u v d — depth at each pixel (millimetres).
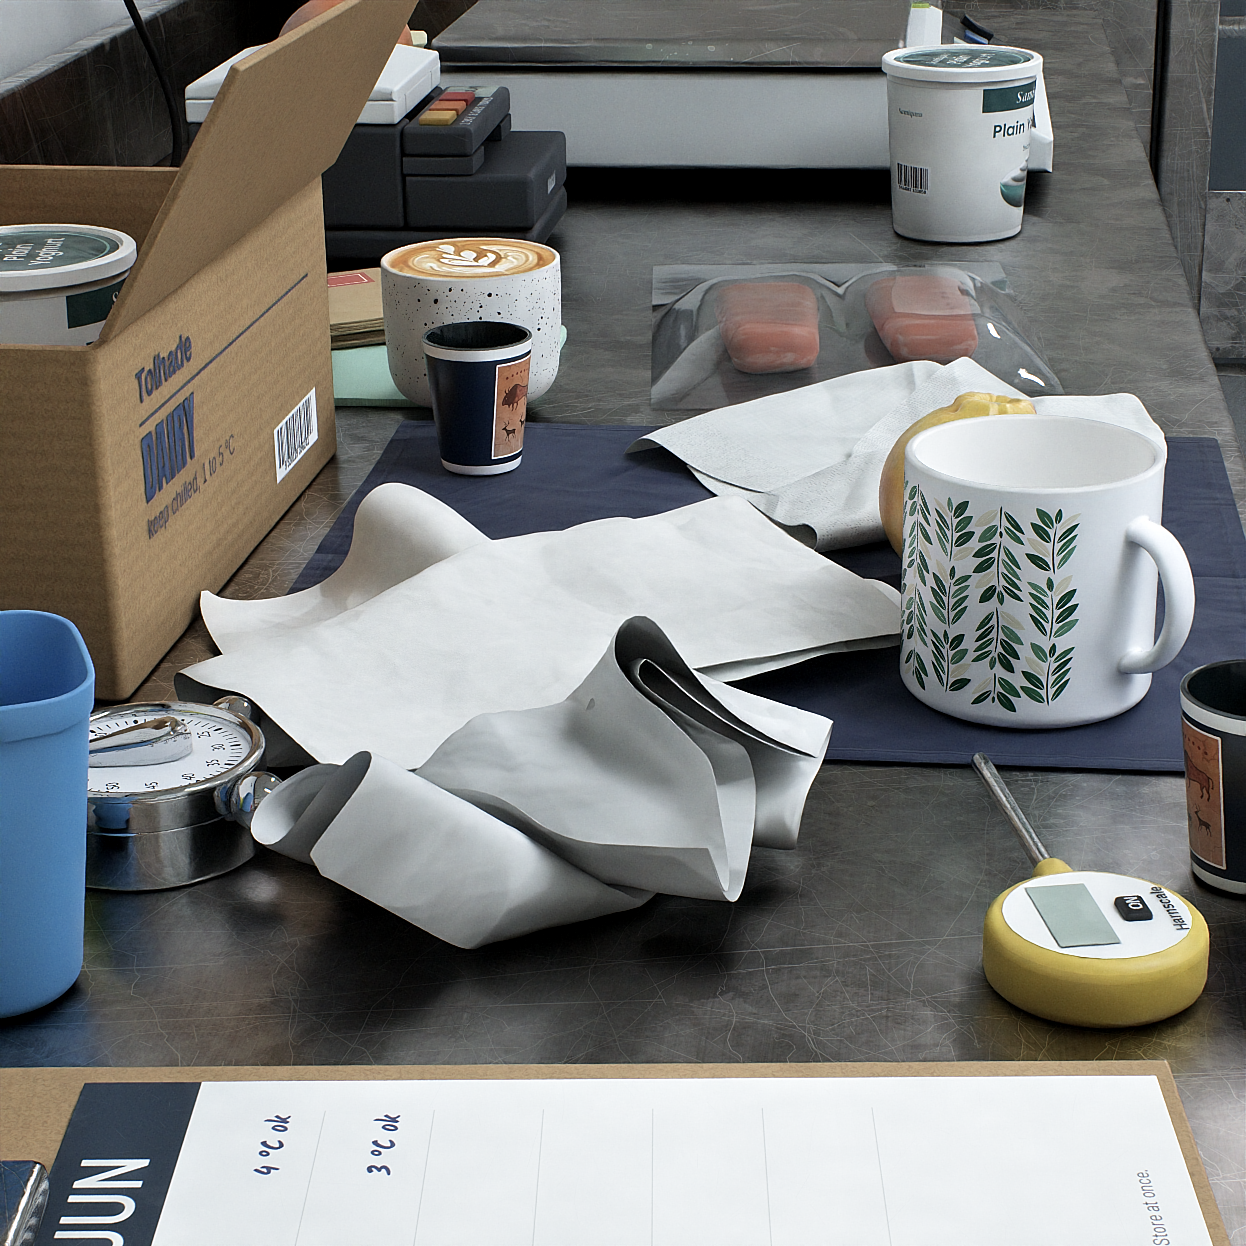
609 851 749
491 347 1147
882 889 798
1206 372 1318
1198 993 728
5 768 693
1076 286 1485
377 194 1520
